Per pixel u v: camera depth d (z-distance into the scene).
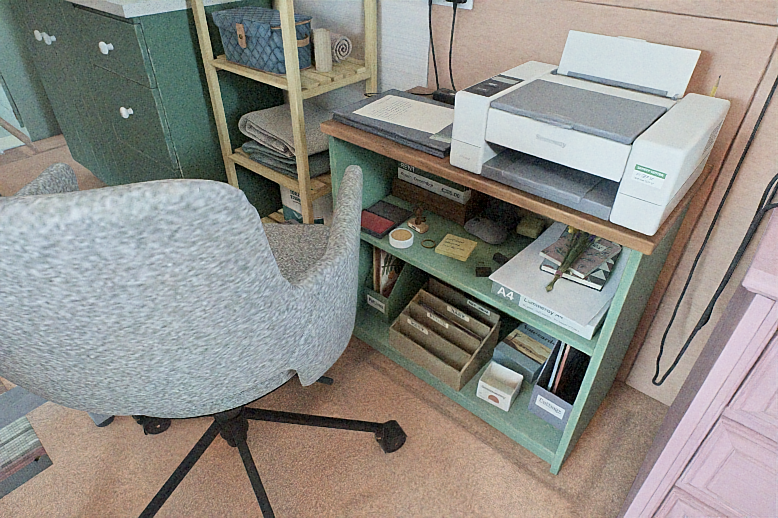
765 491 0.660
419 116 1.110
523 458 1.207
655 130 0.732
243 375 0.597
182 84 1.510
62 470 1.173
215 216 0.383
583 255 1.074
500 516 1.094
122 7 1.296
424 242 1.224
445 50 1.289
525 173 0.863
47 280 0.369
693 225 1.082
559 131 0.778
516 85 0.902
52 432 1.255
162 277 0.405
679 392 1.198
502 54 1.192
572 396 1.277
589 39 0.943
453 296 1.391
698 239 1.087
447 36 1.267
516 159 0.922
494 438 1.251
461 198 1.264
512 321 1.505
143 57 1.395
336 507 1.108
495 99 0.838
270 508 0.935
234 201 0.384
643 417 1.305
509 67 1.195
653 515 0.849
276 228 1.069
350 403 1.334
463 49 1.254
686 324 1.193
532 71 0.972
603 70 0.941
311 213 1.464
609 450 1.227
